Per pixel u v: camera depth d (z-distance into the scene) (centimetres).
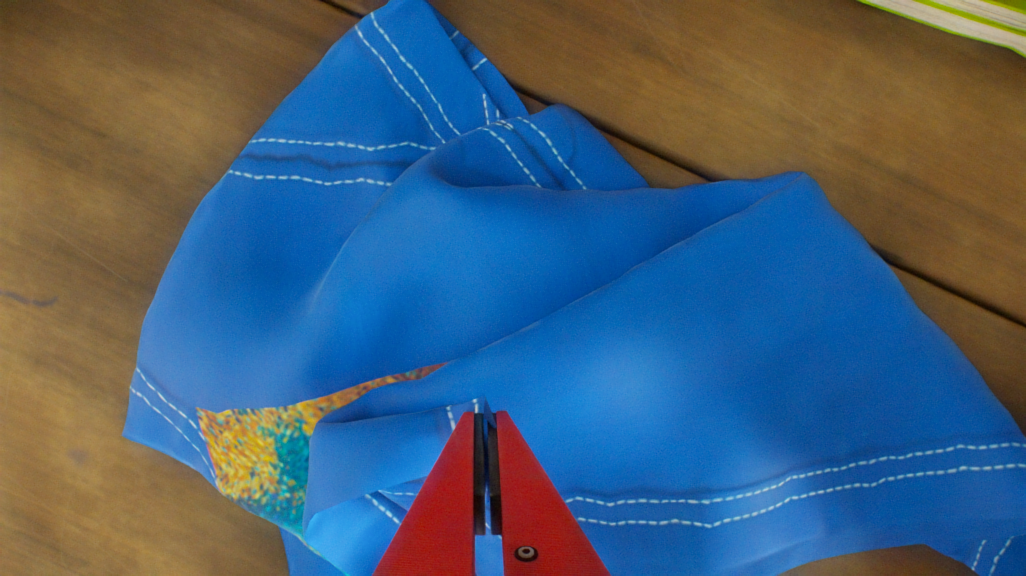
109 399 20.1
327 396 17.4
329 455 15.7
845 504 19.7
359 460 15.4
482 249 17.1
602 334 17.1
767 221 18.2
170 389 18.3
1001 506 19.0
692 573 18.6
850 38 20.6
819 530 19.7
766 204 18.5
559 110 19.6
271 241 19.2
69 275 20.0
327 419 16.8
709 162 20.6
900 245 20.8
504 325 17.8
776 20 20.6
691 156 20.5
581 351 17.0
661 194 19.1
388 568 10.2
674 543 18.7
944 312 20.9
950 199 20.8
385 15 19.1
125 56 20.0
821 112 20.6
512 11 20.3
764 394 18.6
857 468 19.7
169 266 18.9
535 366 17.0
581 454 18.6
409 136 19.5
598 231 18.0
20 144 19.9
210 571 20.3
